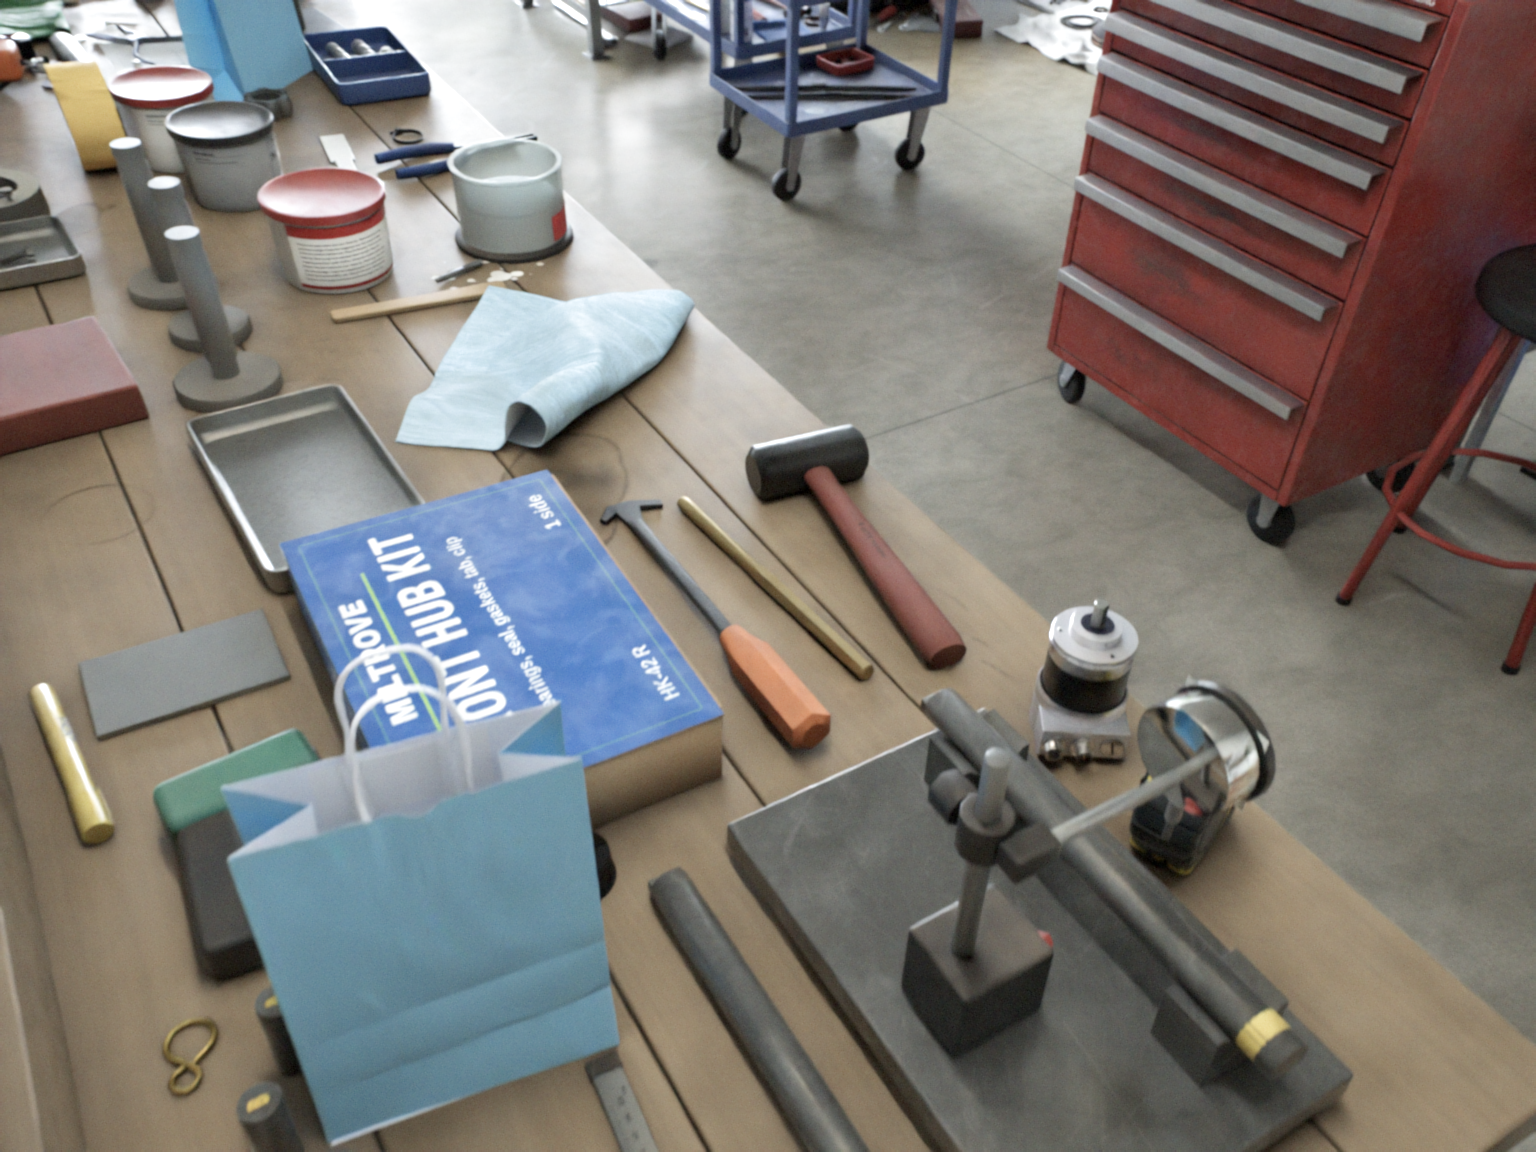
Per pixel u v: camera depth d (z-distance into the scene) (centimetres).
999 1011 67.6
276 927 58.3
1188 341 243.7
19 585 99.9
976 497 262.3
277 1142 64.6
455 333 130.1
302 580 91.7
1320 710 218.5
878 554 100.7
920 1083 67.3
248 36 169.8
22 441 112.4
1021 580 242.7
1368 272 209.5
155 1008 73.4
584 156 386.8
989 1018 67.4
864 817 80.4
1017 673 94.7
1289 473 235.7
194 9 166.6
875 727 90.3
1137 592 240.7
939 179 379.8
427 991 64.4
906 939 73.8
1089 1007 70.8
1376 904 189.4
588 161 384.2
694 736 82.6
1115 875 71.4
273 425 116.3
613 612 89.8
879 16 480.8
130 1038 72.1
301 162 159.6
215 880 75.7
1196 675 224.2
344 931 59.9
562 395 113.1
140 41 185.8
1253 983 67.9
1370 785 206.3
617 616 89.5
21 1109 59.8
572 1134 68.1
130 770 86.3
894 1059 68.4
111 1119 68.7
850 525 103.6
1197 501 262.5
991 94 430.8
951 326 315.0
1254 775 61.2
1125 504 261.4
